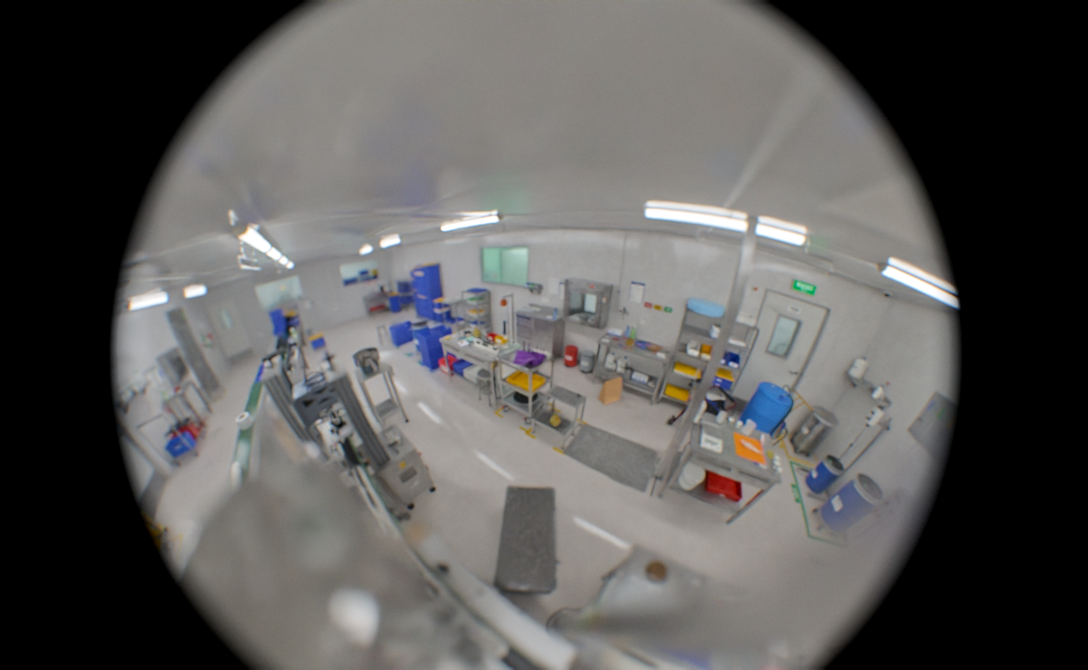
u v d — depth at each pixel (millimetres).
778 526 1213
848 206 273
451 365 3733
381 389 3336
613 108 341
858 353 1340
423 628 249
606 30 134
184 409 1405
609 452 2356
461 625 464
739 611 84
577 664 685
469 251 5046
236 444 954
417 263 6749
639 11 91
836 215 381
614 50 171
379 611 171
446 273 5928
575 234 3421
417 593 283
